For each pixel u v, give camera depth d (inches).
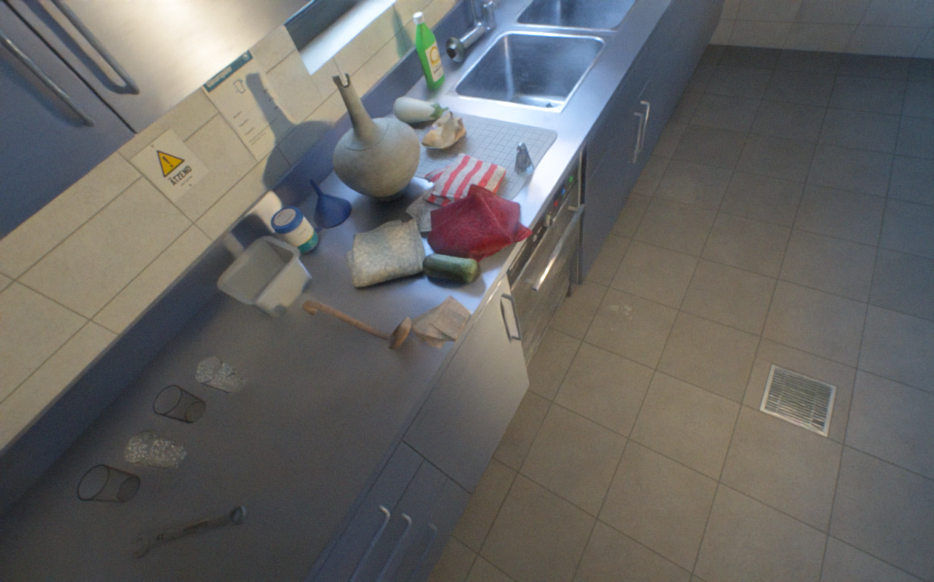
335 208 45.69
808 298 66.51
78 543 32.32
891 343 60.41
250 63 39.99
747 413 59.38
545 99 66.66
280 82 43.24
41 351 34.03
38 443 35.40
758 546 51.16
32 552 32.71
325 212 45.50
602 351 68.88
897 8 85.82
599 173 55.99
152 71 23.77
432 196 42.87
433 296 38.11
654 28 54.65
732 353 64.34
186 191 39.05
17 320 32.12
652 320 70.00
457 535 58.67
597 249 71.89
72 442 37.57
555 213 48.88
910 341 60.03
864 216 72.24
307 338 38.52
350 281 41.26
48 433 35.77
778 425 57.76
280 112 44.19
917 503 50.24
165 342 41.58
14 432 34.33
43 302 33.08
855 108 85.87
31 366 33.81
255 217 45.22
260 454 33.19
